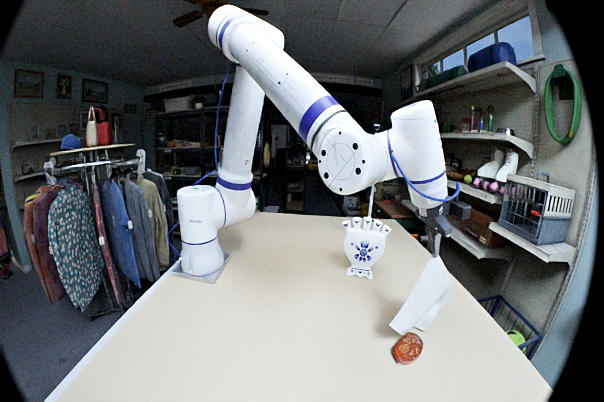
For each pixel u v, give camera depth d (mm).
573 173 418
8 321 737
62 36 1157
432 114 328
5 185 1123
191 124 6608
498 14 782
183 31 1976
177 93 3909
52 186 851
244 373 405
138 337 434
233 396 347
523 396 188
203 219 718
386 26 1779
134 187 1163
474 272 1237
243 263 874
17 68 1025
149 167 4254
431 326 500
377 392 347
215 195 774
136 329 457
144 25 1637
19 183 1330
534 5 443
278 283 755
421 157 354
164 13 1535
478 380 289
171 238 1582
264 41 427
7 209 1169
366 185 327
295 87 368
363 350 464
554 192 432
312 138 355
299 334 529
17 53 889
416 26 1603
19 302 993
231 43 472
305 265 879
